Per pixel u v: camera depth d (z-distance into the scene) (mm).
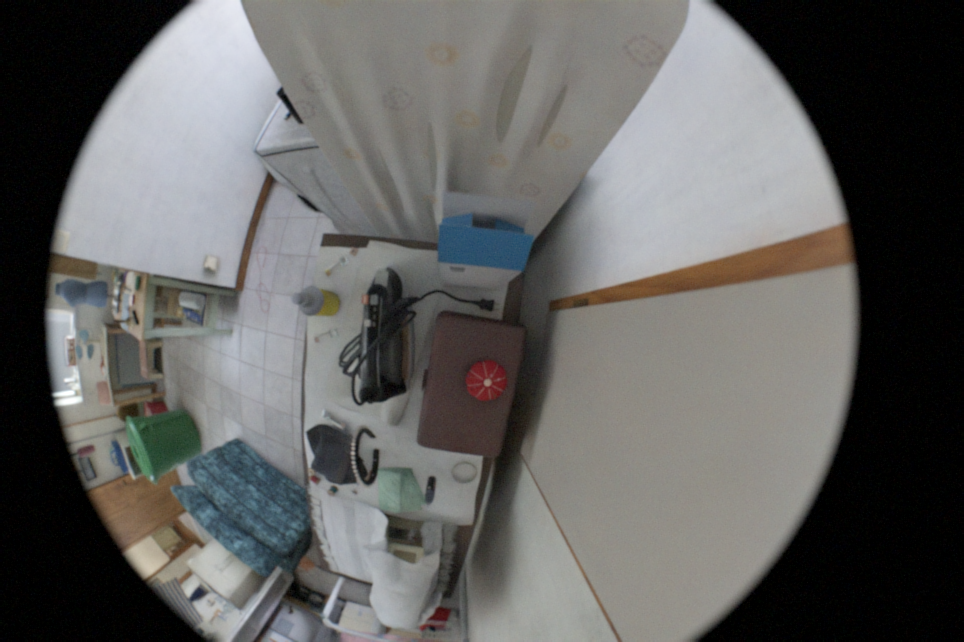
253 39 488
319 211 921
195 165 683
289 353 1352
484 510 900
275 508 974
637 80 142
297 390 1344
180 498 549
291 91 213
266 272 1370
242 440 1328
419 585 351
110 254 289
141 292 565
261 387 1344
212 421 1332
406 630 710
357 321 602
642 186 283
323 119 288
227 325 1359
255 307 1363
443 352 496
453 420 491
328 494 556
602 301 376
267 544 721
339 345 603
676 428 158
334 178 593
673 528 104
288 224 1381
